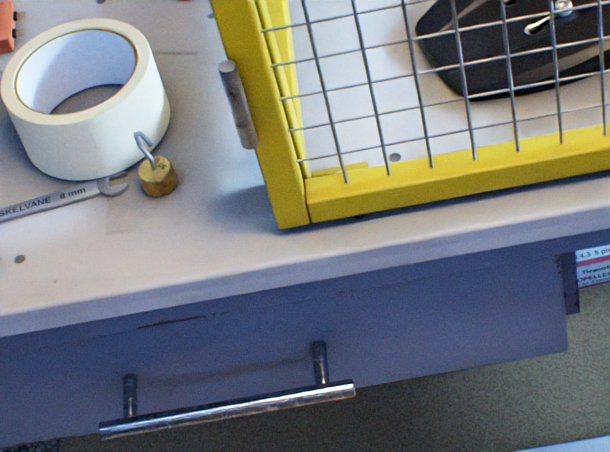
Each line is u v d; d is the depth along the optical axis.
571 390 1.584
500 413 1.582
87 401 1.050
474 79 0.961
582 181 0.909
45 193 0.981
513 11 0.988
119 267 0.930
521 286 0.995
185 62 1.035
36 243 0.955
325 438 1.600
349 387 0.993
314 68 1.010
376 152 0.953
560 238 0.946
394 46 1.010
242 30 0.795
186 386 1.047
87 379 1.031
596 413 1.562
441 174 0.895
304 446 1.598
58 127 0.942
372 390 1.627
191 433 1.633
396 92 0.983
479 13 0.995
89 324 0.971
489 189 0.904
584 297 1.655
